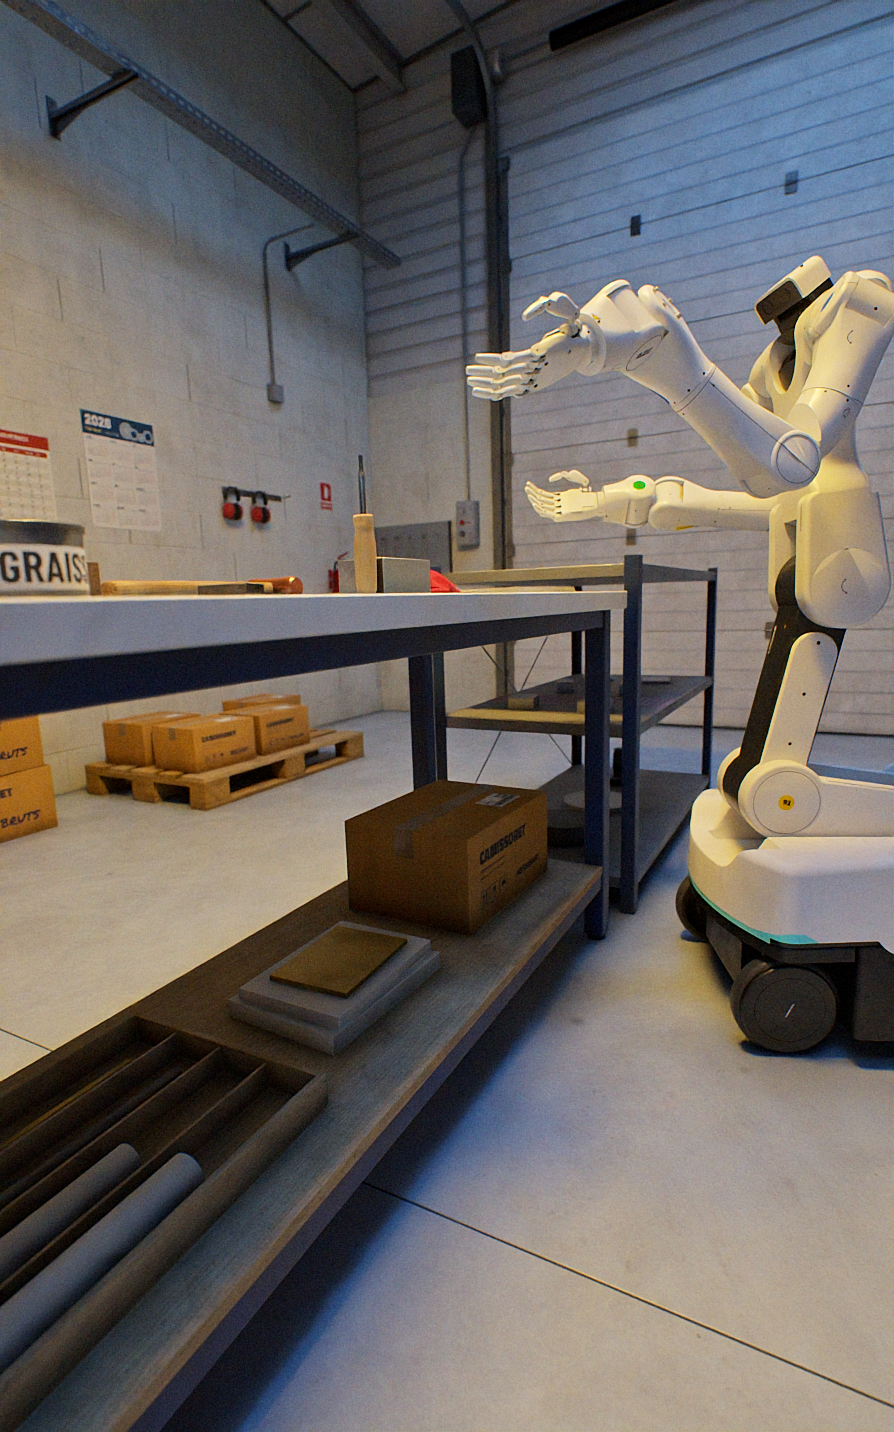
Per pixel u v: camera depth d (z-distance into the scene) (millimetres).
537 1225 1012
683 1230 996
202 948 1874
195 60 3989
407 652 938
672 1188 1067
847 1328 857
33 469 3328
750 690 4536
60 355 3413
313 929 1499
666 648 4735
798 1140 1152
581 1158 1130
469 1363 832
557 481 4890
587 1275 936
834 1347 836
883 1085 1272
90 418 3561
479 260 4991
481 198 4898
